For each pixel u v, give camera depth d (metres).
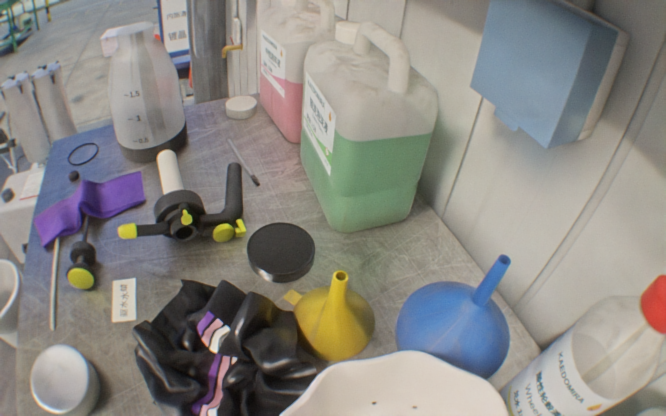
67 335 0.328
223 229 0.446
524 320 0.426
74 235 0.439
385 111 0.381
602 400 0.185
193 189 0.534
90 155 0.574
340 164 0.423
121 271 0.410
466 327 0.335
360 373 0.277
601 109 0.273
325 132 0.445
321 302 0.363
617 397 0.178
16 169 1.422
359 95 0.370
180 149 0.604
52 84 1.232
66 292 0.370
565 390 0.213
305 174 0.581
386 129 0.396
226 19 1.964
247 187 0.548
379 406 0.300
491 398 0.256
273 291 0.421
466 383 0.268
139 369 0.321
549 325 0.384
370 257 0.471
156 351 0.291
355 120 0.379
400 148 0.422
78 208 0.432
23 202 1.095
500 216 0.444
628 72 0.235
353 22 0.466
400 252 0.481
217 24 1.989
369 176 0.435
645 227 0.250
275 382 0.324
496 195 0.444
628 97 0.243
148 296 0.391
